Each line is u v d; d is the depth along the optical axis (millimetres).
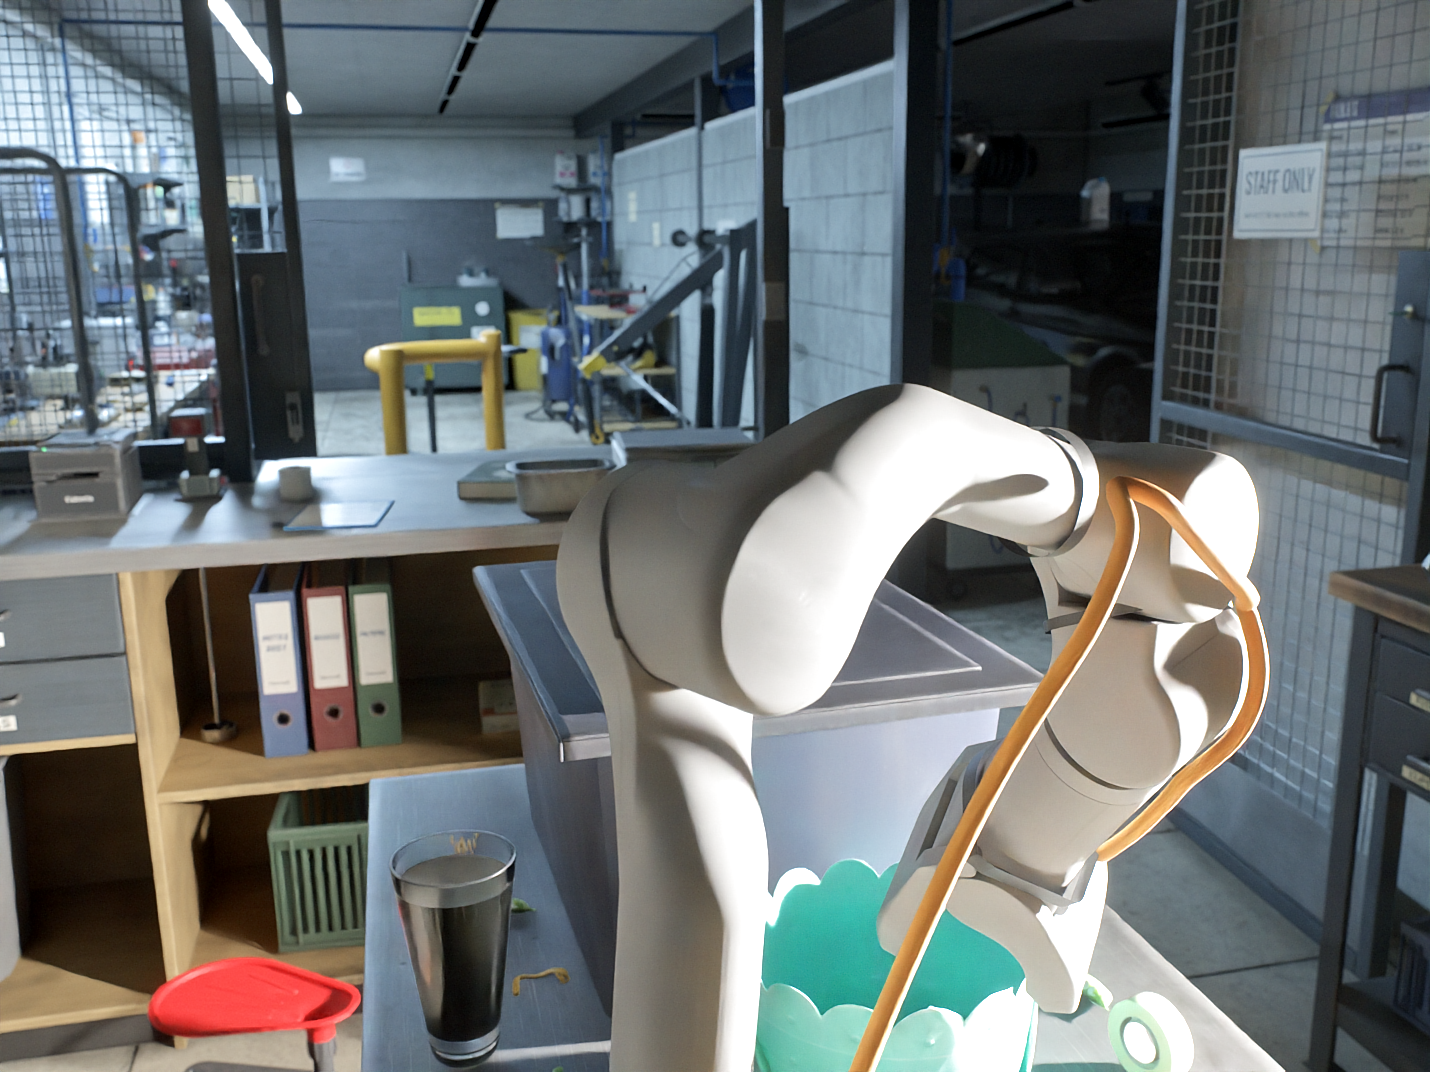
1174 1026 867
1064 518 474
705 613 350
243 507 2543
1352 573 2156
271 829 2536
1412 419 2344
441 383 12126
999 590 5472
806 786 920
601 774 882
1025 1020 802
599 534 384
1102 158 13553
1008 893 634
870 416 397
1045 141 13717
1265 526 2829
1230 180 3179
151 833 2359
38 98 5973
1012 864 637
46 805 2832
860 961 940
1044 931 641
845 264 5447
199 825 2773
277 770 2449
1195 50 3019
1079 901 637
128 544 2250
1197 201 3154
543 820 1177
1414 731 2056
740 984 400
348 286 12456
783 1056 796
